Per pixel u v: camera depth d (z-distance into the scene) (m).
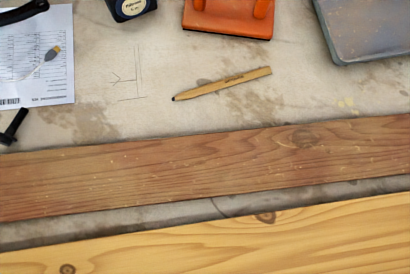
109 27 0.469
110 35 0.466
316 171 0.406
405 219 0.395
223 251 0.373
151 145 0.404
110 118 0.430
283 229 0.383
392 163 0.414
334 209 0.393
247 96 0.450
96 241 0.368
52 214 0.374
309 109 0.450
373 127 0.427
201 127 0.434
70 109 0.431
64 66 0.447
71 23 0.467
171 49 0.465
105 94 0.440
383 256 0.381
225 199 0.408
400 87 0.468
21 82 0.437
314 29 0.488
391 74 0.473
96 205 0.379
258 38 0.473
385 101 0.460
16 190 0.379
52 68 0.445
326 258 0.377
